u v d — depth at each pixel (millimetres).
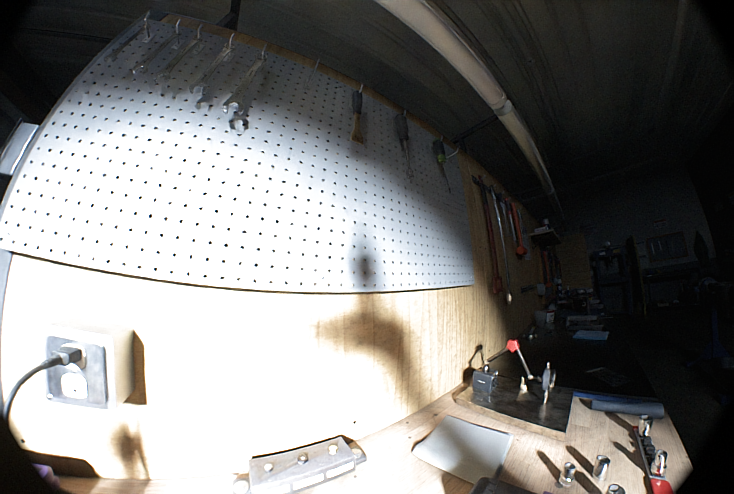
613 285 2692
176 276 207
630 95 1010
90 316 129
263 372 256
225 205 267
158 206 207
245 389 232
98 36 569
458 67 530
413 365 425
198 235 236
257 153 311
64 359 66
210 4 782
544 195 3743
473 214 764
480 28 1037
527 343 733
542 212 4547
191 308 224
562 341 639
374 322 394
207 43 274
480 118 2033
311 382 293
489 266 762
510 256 964
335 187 388
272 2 902
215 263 243
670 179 1704
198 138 254
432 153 637
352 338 359
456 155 754
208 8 813
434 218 552
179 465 129
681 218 1514
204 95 266
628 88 962
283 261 302
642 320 1717
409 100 1928
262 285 275
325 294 351
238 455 184
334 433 281
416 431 316
